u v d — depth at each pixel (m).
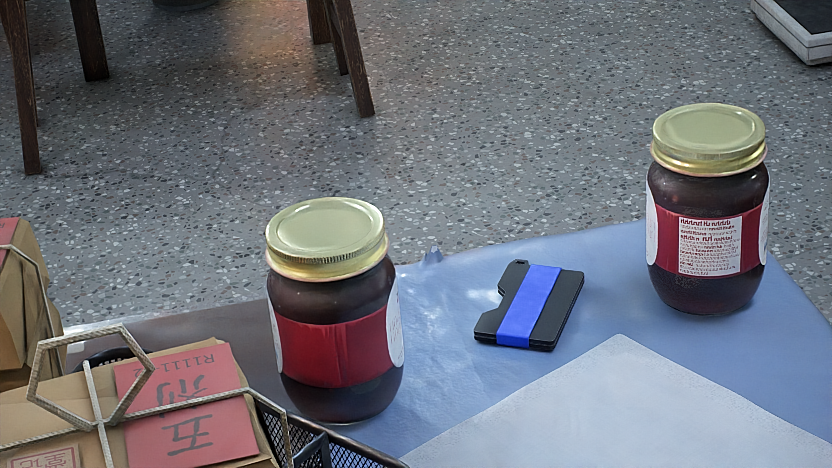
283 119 3.575
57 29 4.126
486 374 1.038
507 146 3.383
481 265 1.148
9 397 0.616
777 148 3.287
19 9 3.278
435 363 1.052
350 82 3.715
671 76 3.614
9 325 0.890
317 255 0.932
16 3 3.271
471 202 3.190
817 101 3.454
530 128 3.446
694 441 0.959
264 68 3.819
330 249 0.939
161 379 0.614
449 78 3.693
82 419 0.587
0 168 3.474
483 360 1.052
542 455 0.958
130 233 3.186
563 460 0.952
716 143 1.015
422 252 3.040
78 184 3.382
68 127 3.623
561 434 0.973
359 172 3.333
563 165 3.293
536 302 1.087
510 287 1.108
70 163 3.469
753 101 3.477
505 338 1.059
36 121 3.630
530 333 1.057
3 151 3.544
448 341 1.073
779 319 1.064
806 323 1.057
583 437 0.969
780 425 0.966
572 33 3.858
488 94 3.605
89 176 3.410
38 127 3.635
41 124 3.648
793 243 2.967
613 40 3.806
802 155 3.253
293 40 3.949
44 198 3.340
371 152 3.406
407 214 3.168
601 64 3.696
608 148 3.342
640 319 1.079
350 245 0.939
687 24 3.854
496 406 1.006
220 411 0.594
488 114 3.519
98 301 2.977
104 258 3.110
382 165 3.352
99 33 3.775
